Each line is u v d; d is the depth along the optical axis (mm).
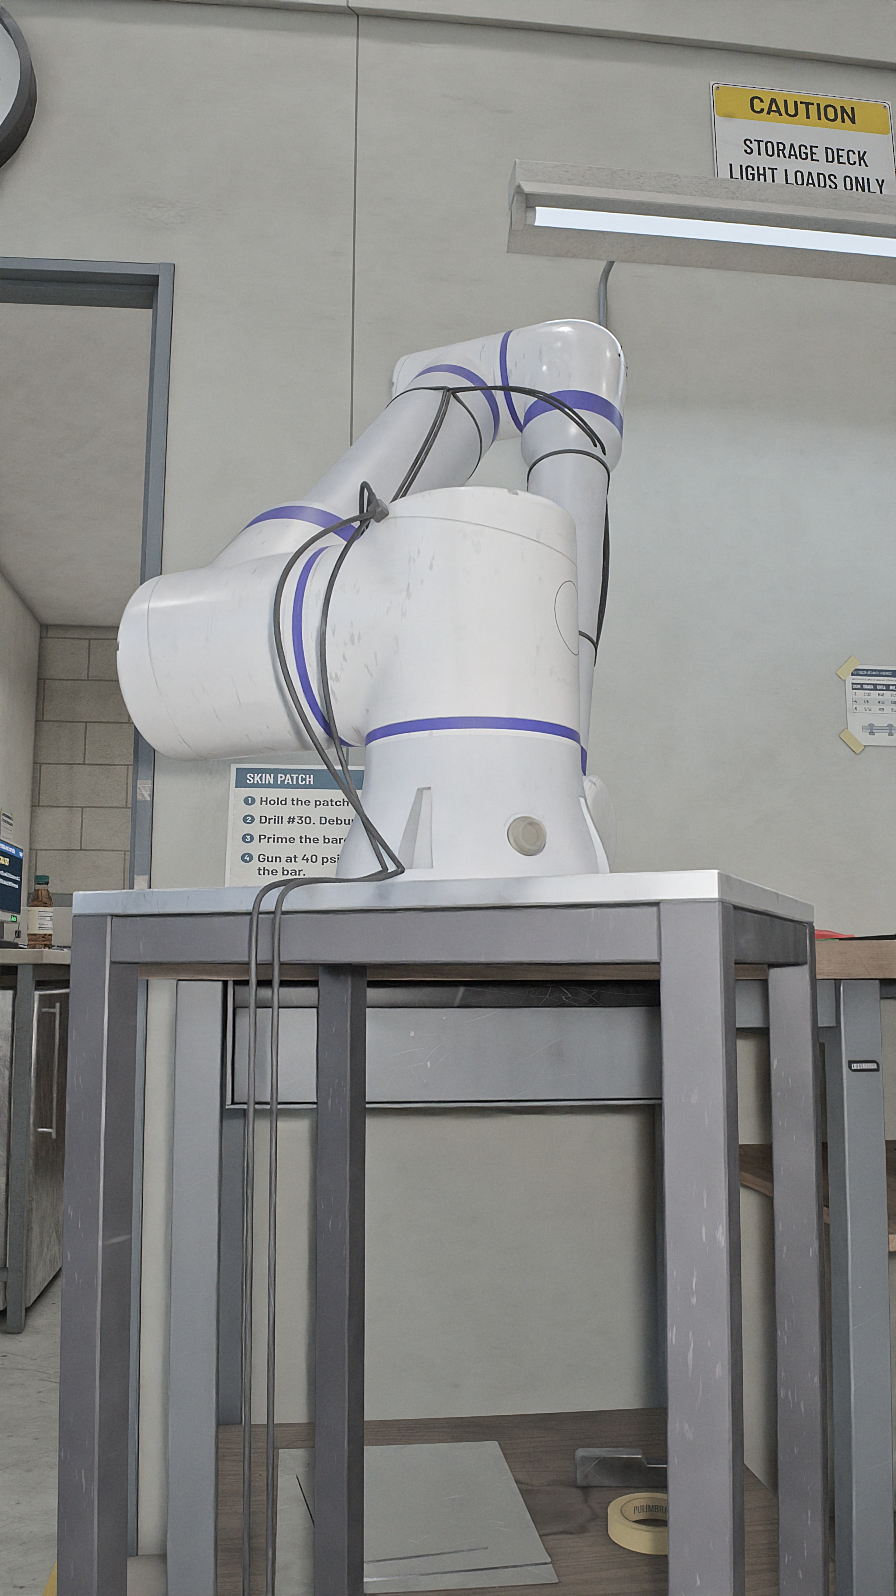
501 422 1372
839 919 1984
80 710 5663
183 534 1945
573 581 872
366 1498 1438
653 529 2039
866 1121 1218
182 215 2020
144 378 3307
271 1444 653
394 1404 1802
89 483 4030
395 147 2082
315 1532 1021
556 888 656
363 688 863
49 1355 2657
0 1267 2855
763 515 2065
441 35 2123
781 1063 906
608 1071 1204
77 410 3495
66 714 5653
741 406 2089
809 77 2200
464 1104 1185
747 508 2064
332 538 991
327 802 1835
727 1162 601
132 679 936
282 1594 1210
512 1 2127
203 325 1997
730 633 2029
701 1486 585
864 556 2077
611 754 1977
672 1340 600
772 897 764
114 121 2029
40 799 5587
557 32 2151
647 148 2138
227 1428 1675
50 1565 1691
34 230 1986
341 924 712
